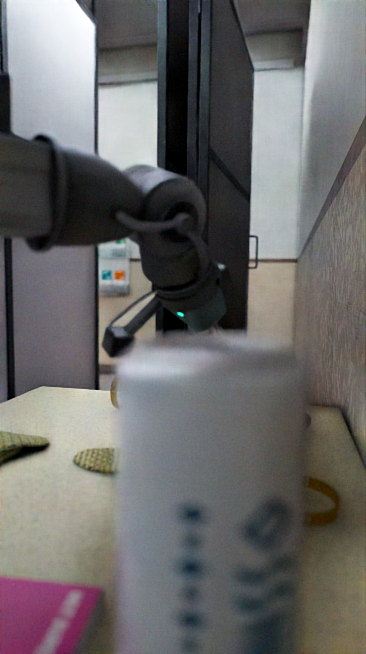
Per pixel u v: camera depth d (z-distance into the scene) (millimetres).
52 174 303
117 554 153
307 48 3378
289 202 3919
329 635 240
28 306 2503
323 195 1230
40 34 2523
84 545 318
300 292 2915
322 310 1122
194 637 131
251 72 2181
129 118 4164
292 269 3964
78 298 3103
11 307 2322
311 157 2043
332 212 956
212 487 127
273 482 131
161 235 361
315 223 1551
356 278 594
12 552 308
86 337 3250
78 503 377
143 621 139
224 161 1683
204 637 131
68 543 320
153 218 352
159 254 379
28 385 2532
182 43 1593
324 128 1285
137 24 3751
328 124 1148
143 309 439
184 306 426
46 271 2677
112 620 248
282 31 3807
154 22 3718
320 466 461
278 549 135
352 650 230
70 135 2907
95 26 3179
